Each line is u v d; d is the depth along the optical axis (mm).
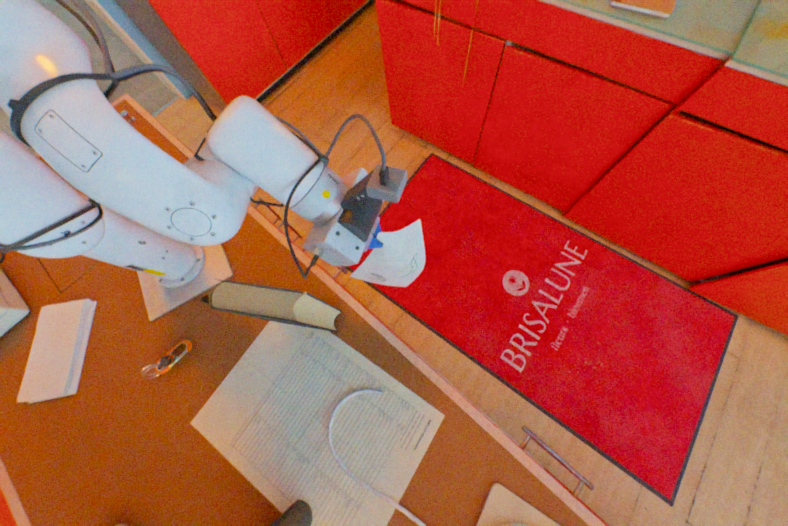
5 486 492
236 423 504
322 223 336
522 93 1156
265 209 1727
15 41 180
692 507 1109
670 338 1324
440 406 494
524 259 1506
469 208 1635
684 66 799
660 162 1026
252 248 628
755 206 953
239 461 483
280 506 457
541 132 1246
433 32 1180
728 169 916
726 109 803
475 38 1094
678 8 802
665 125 925
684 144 935
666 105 896
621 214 1313
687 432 1192
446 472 460
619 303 1395
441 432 480
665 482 1137
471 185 1690
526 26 957
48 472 496
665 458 1165
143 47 1766
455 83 1316
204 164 263
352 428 490
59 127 184
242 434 497
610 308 1389
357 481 457
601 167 1204
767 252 1049
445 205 1652
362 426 490
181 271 582
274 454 483
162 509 466
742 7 787
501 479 452
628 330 1348
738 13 780
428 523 438
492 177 1707
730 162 897
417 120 1693
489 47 1089
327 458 476
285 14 1814
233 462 483
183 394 528
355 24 2311
